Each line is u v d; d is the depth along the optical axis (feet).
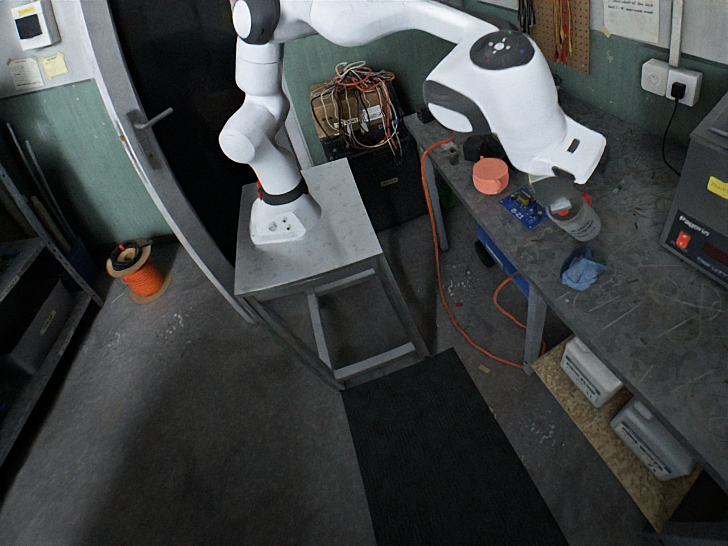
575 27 3.527
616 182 2.268
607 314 1.217
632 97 2.959
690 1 2.249
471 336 2.857
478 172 2.509
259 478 1.086
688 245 1.311
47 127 2.953
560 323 2.823
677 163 2.252
